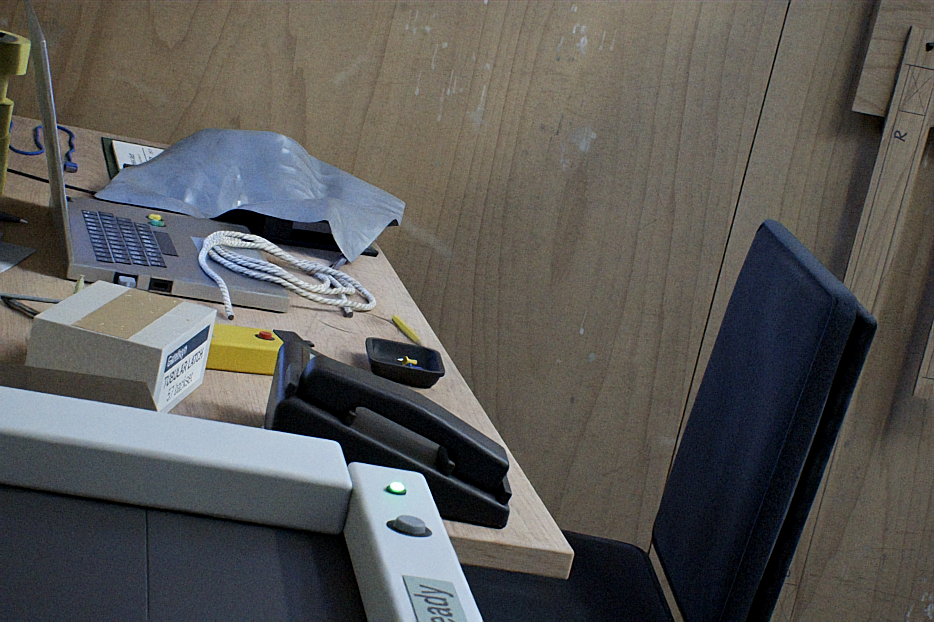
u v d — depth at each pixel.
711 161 3.263
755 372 2.372
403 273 3.216
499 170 3.203
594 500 3.371
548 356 3.294
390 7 3.110
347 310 2.277
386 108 3.147
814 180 3.303
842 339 2.175
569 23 3.166
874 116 3.294
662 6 3.186
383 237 3.196
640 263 3.284
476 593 2.323
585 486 3.362
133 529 0.980
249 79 3.098
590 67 3.189
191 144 2.676
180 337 1.774
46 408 1.031
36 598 0.879
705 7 3.199
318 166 2.733
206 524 1.008
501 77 3.167
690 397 3.357
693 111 3.237
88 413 1.038
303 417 1.659
